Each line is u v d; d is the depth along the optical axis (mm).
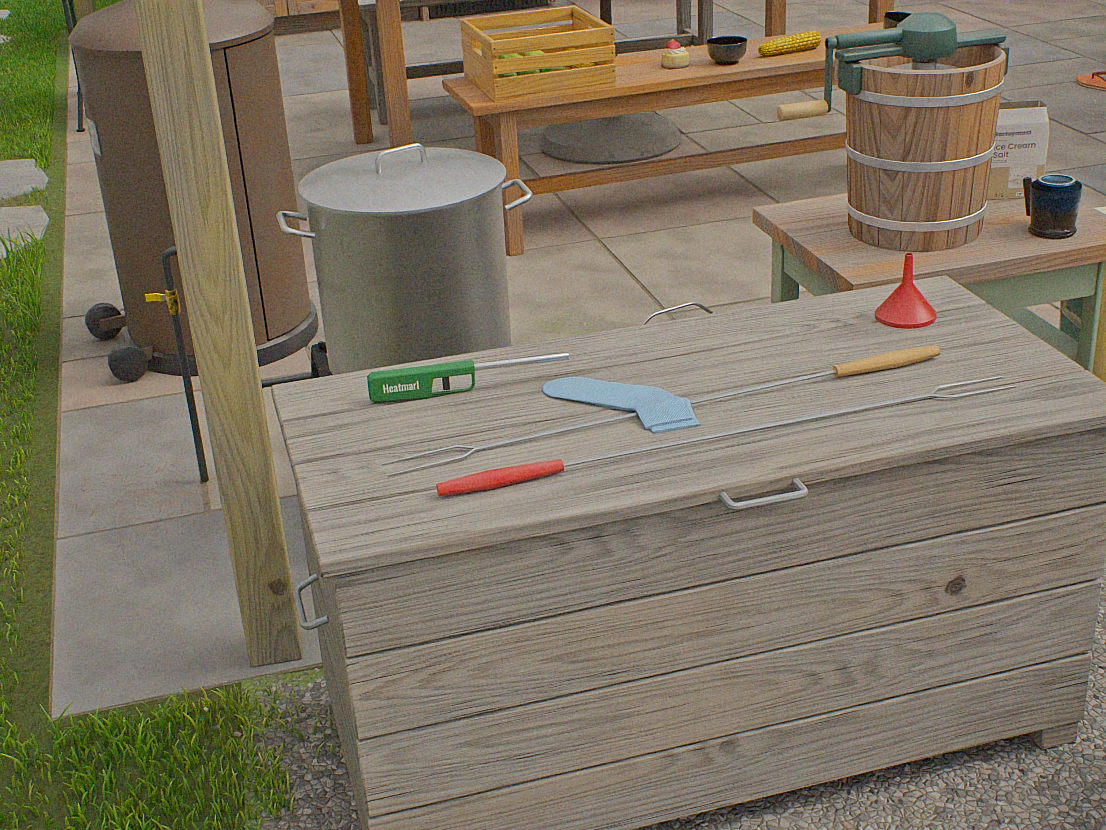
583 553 1819
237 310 2211
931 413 1963
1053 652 2113
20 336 3819
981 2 6757
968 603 2029
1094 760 2176
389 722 1845
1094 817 2071
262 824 2146
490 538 1758
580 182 4272
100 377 3568
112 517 2963
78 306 3988
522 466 1847
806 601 1949
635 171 4311
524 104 3964
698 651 1934
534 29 4213
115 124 3314
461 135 5263
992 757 2192
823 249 2799
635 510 1798
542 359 2089
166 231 3398
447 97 5742
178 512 2967
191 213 2134
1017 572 2030
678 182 4667
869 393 2025
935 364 2096
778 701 2009
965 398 1997
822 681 2015
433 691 1844
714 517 1851
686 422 1968
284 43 6748
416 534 1755
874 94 2659
